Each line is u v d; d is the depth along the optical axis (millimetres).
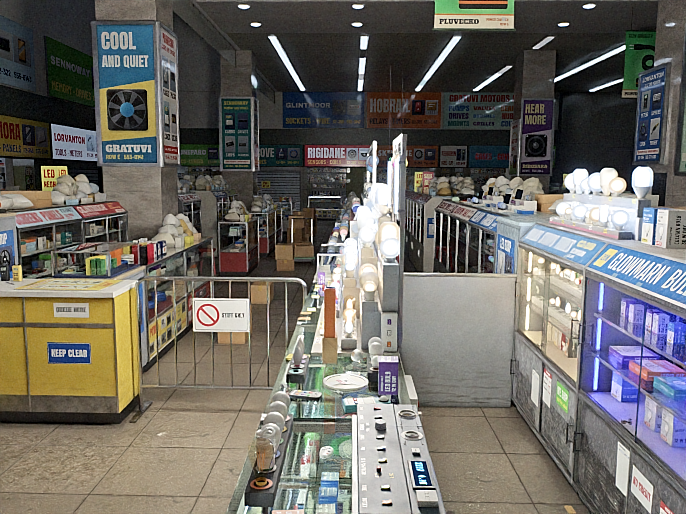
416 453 1577
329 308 2564
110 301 4160
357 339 2906
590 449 3176
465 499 3345
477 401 4679
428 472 1473
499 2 6252
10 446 3961
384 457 1564
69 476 3572
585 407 3249
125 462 3751
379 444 1639
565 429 3548
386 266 2685
